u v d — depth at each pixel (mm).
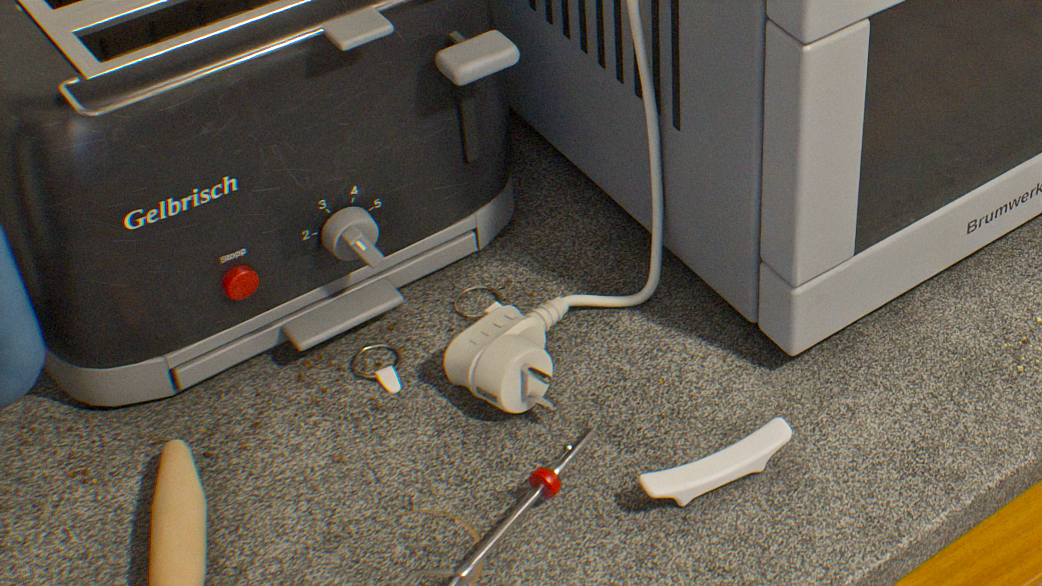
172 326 869
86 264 826
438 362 933
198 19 875
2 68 806
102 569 815
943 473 905
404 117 906
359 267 937
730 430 915
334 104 873
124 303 846
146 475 859
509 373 888
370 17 851
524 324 917
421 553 838
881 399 941
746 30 844
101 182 807
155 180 823
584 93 998
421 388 918
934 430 927
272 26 849
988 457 916
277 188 871
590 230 1024
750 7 833
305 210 889
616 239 1020
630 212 1012
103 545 825
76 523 834
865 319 987
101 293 838
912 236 958
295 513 849
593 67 977
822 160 865
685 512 871
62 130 792
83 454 865
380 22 848
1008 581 1029
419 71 901
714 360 952
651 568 843
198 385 906
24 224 813
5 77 801
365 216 905
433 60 905
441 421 902
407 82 898
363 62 875
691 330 968
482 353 899
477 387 895
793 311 916
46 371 905
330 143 881
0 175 805
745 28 844
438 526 851
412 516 854
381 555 835
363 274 941
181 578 790
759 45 843
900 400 942
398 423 899
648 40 919
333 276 926
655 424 913
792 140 851
